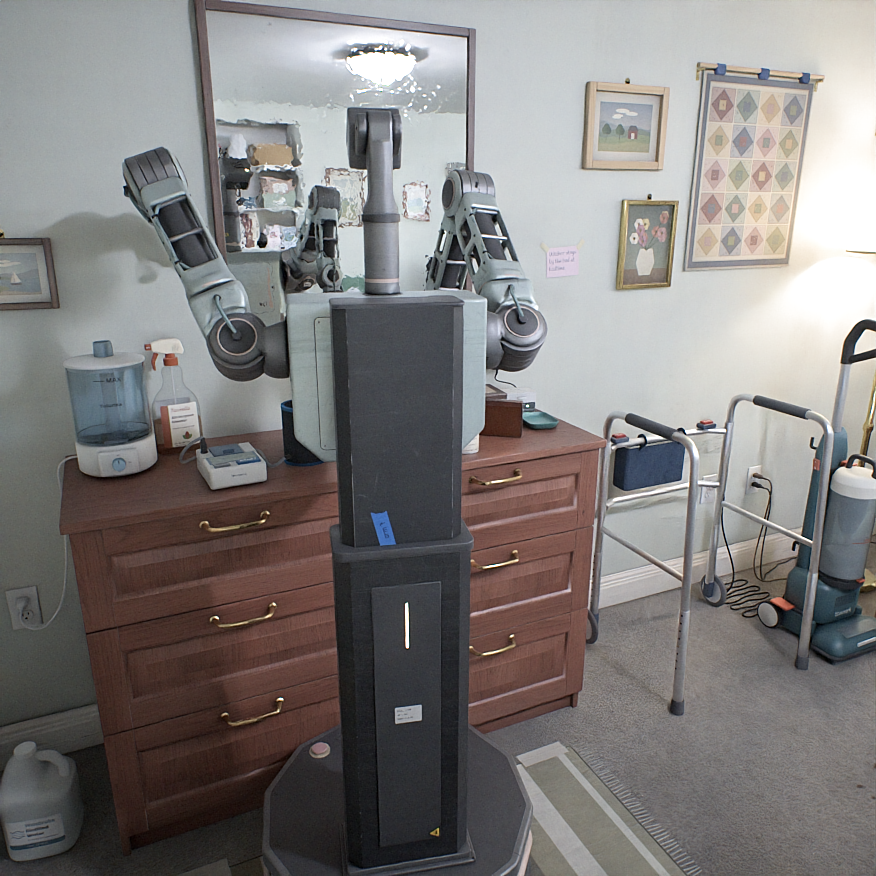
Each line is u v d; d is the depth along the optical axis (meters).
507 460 1.794
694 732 2.086
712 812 1.809
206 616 1.584
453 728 1.276
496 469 1.802
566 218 2.224
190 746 1.661
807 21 2.403
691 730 2.094
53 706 1.970
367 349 1.061
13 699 1.920
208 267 1.227
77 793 1.746
